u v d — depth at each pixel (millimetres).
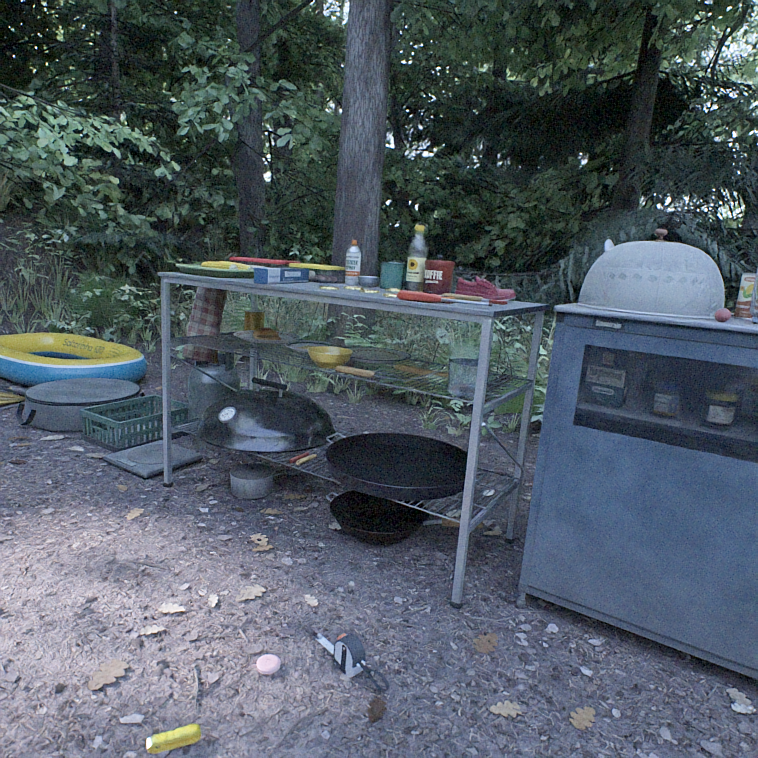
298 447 1885
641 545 1308
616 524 1330
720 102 3810
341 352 1757
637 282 1301
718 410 1247
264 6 5737
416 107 8462
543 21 4440
